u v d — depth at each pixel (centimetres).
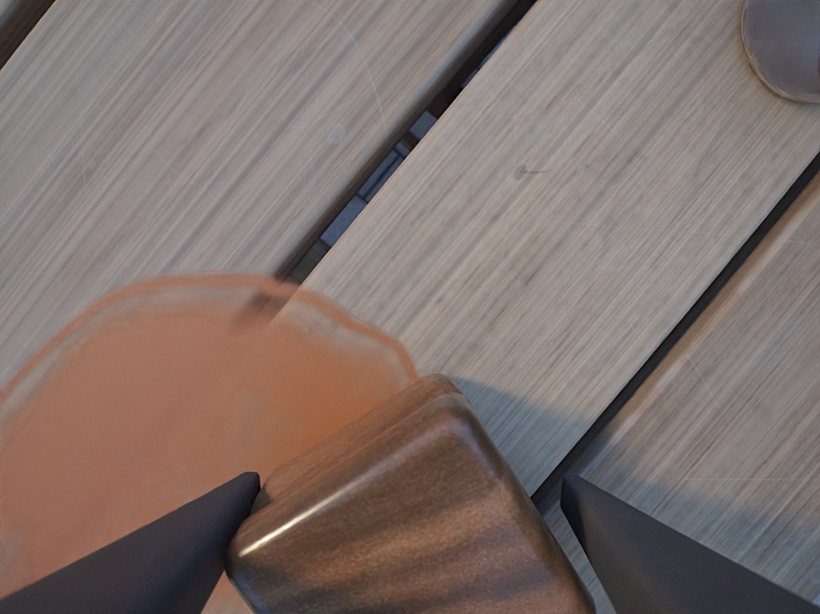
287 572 8.7
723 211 12.7
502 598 9.0
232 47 11.7
